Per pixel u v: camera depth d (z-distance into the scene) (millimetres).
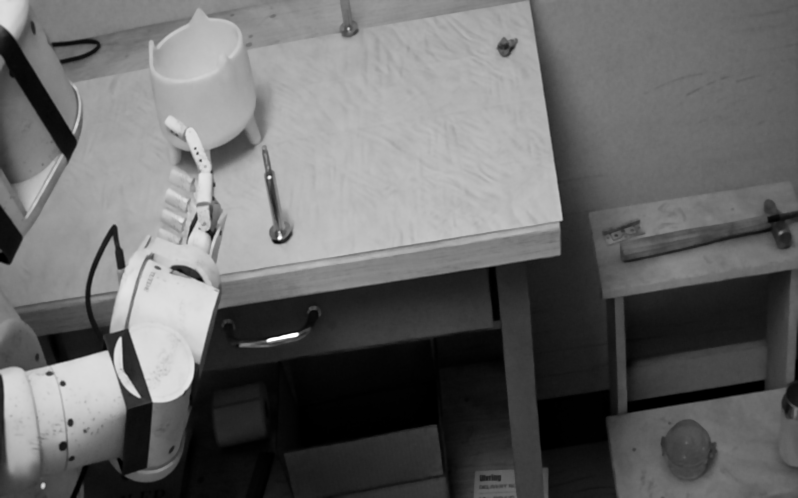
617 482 2154
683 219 2203
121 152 1864
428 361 2165
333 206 1673
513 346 1729
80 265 1678
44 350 1735
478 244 1577
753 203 2201
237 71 1713
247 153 1800
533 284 2408
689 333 2464
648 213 2232
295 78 1926
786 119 2231
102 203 1775
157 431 1103
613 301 2167
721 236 2132
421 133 1760
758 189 2226
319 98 1872
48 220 1769
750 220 2133
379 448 1976
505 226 1580
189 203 1387
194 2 2130
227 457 2366
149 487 2312
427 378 2180
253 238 1653
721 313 2440
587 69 2188
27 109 1039
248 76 1743
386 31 1980
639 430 2229
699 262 2116
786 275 2154
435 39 1936
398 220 1627
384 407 2206
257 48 2014
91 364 1084
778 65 2179
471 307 1695
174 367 1109
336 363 2160
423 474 2017
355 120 1812
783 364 2240
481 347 2482
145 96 1969
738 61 2177
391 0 2054
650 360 2393
